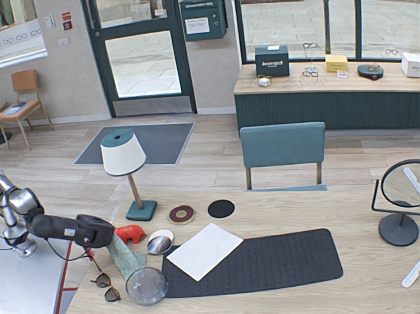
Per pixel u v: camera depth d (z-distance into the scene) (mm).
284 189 1692
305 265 952
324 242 1014
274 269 959
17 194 763
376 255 931
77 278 1907
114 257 1016
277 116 2860
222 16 2872
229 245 1067
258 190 1715
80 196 2642
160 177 2733
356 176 2398
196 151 2991
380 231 994
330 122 2805
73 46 3374
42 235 782
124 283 980
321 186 1667
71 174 2943
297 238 1049
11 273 1084
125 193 2609
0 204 954
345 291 849
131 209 1249
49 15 3171
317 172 1682
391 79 2682
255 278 942
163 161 2918
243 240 1078
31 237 1259
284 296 876
